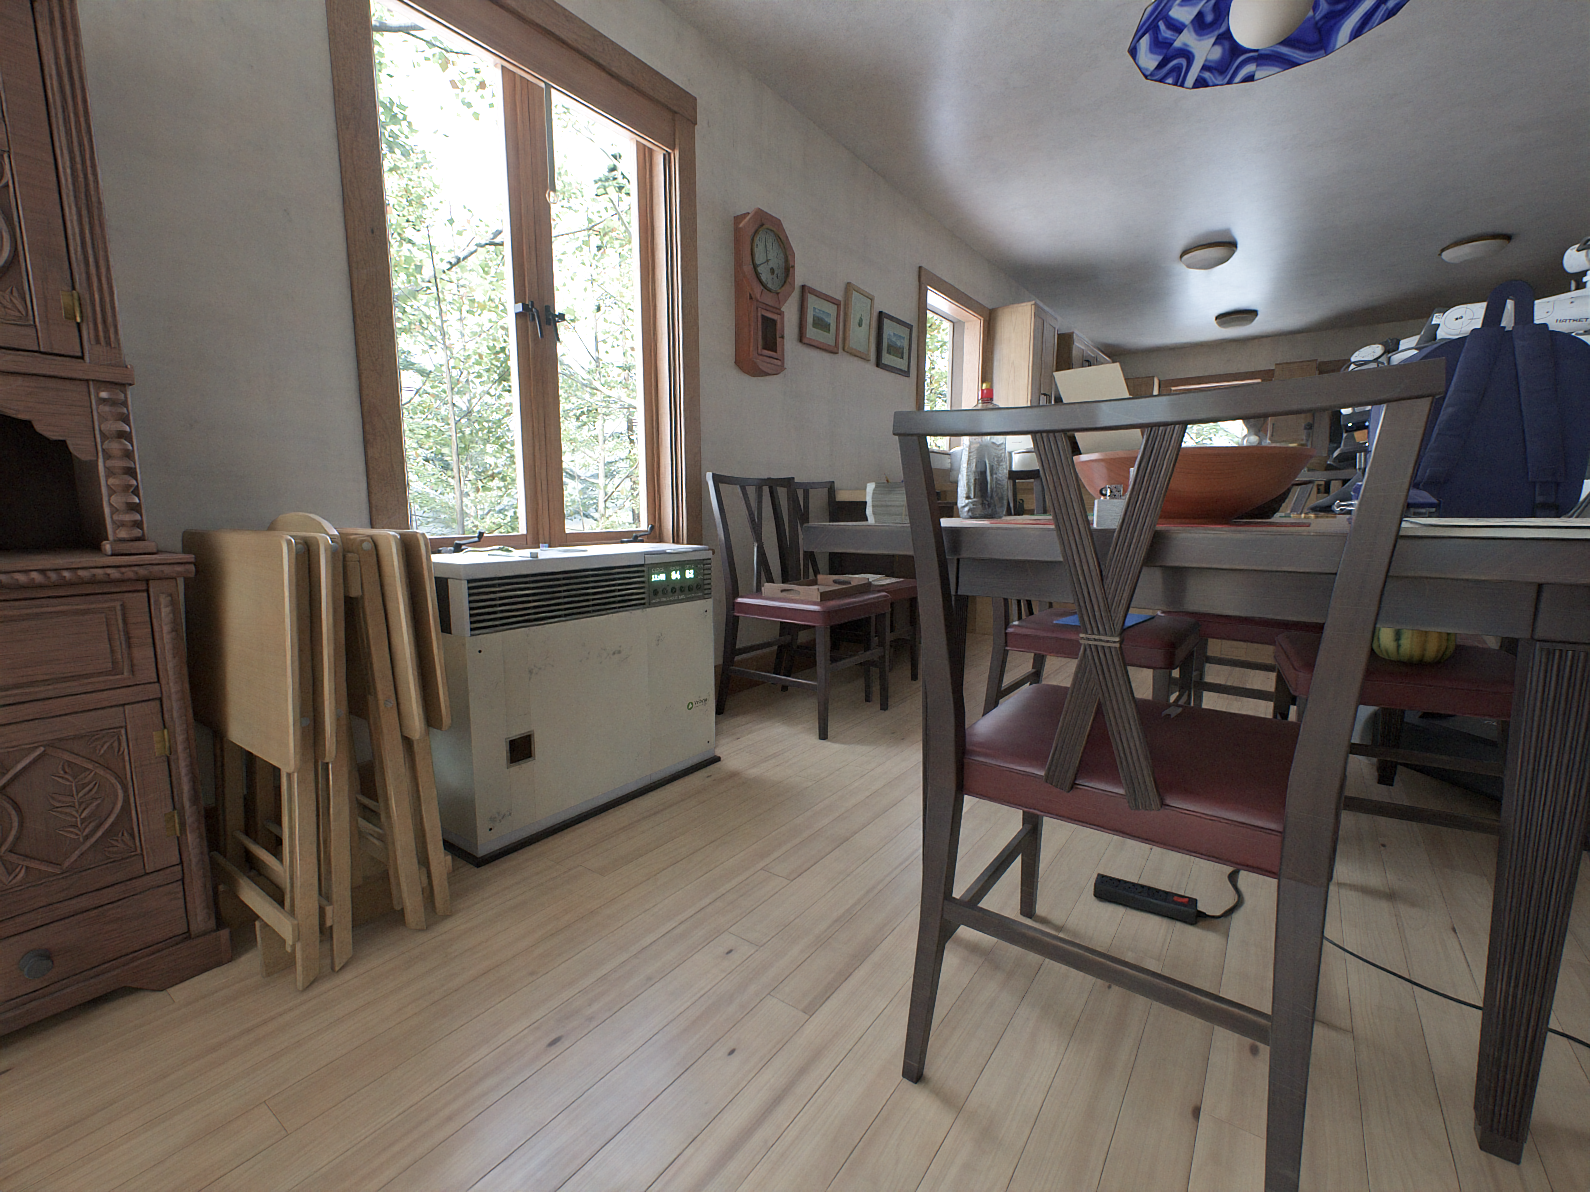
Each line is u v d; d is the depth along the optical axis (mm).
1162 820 798
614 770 1810
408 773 1282
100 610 1047
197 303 1431
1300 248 4579
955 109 2958
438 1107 912
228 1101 924
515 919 1322
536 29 1981
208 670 1245
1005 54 2603
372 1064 982
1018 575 1097
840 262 3314
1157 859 1544
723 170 2629
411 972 1174
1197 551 765
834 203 3235
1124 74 2727
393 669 1206
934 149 3287
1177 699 1911
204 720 1274
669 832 1670
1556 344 1099
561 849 1589
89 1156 850
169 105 1377
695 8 2361
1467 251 4456
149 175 1361
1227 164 3448
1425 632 1369
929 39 2518
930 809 952
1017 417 756
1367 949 1236
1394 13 1386
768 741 2313
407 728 1211
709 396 2662
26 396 999
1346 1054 1001
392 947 1240
